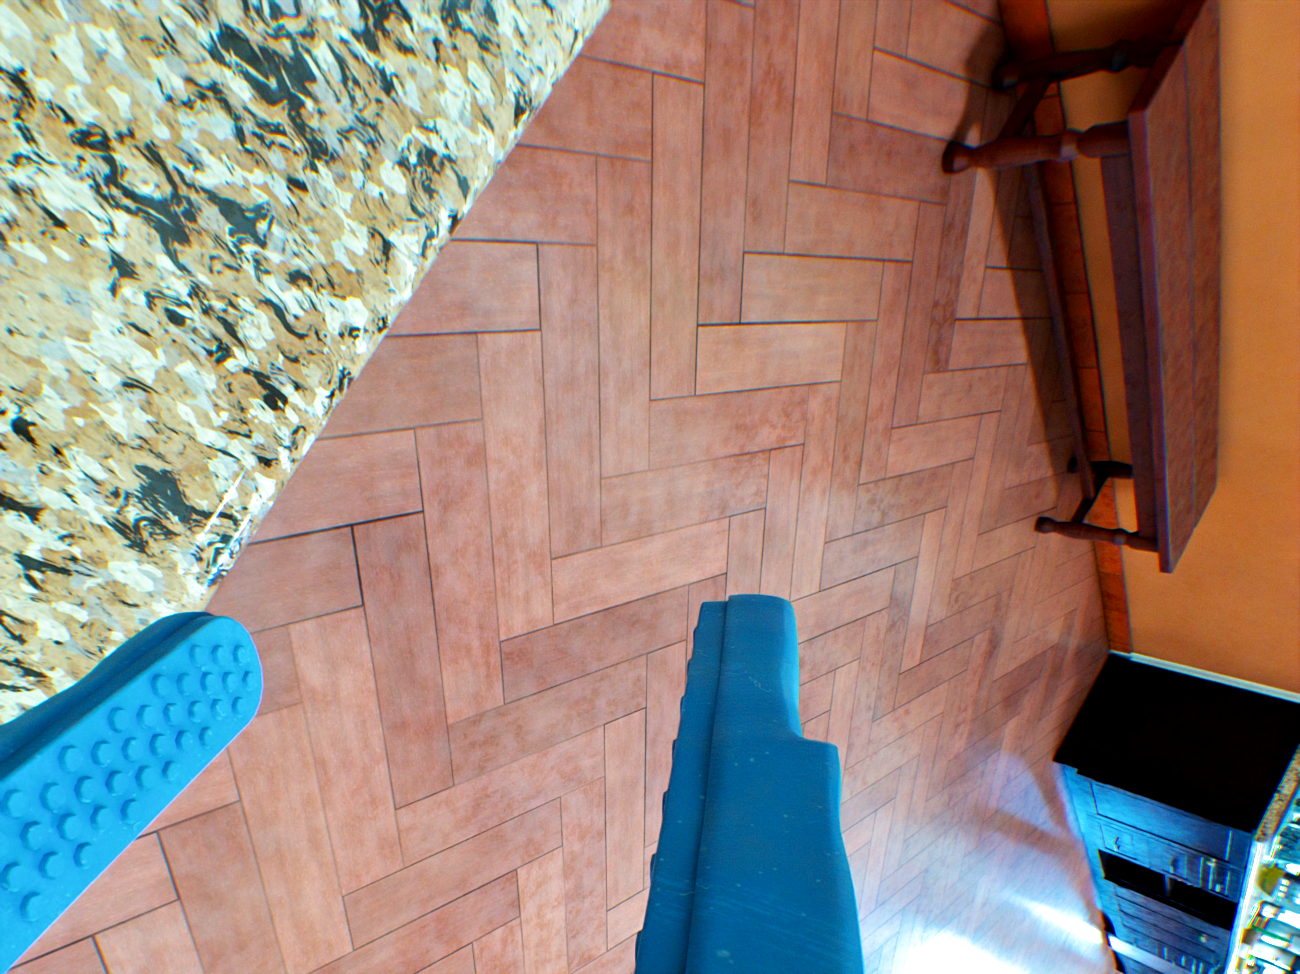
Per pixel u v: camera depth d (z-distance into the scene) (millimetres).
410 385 1196
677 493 1637
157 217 196
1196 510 2588
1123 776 3762
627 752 1810
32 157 177
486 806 1586
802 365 1754
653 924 55
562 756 1678
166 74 187
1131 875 5128
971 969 4302
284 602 1184
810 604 2089
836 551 2085
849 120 1596
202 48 190
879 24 1559
